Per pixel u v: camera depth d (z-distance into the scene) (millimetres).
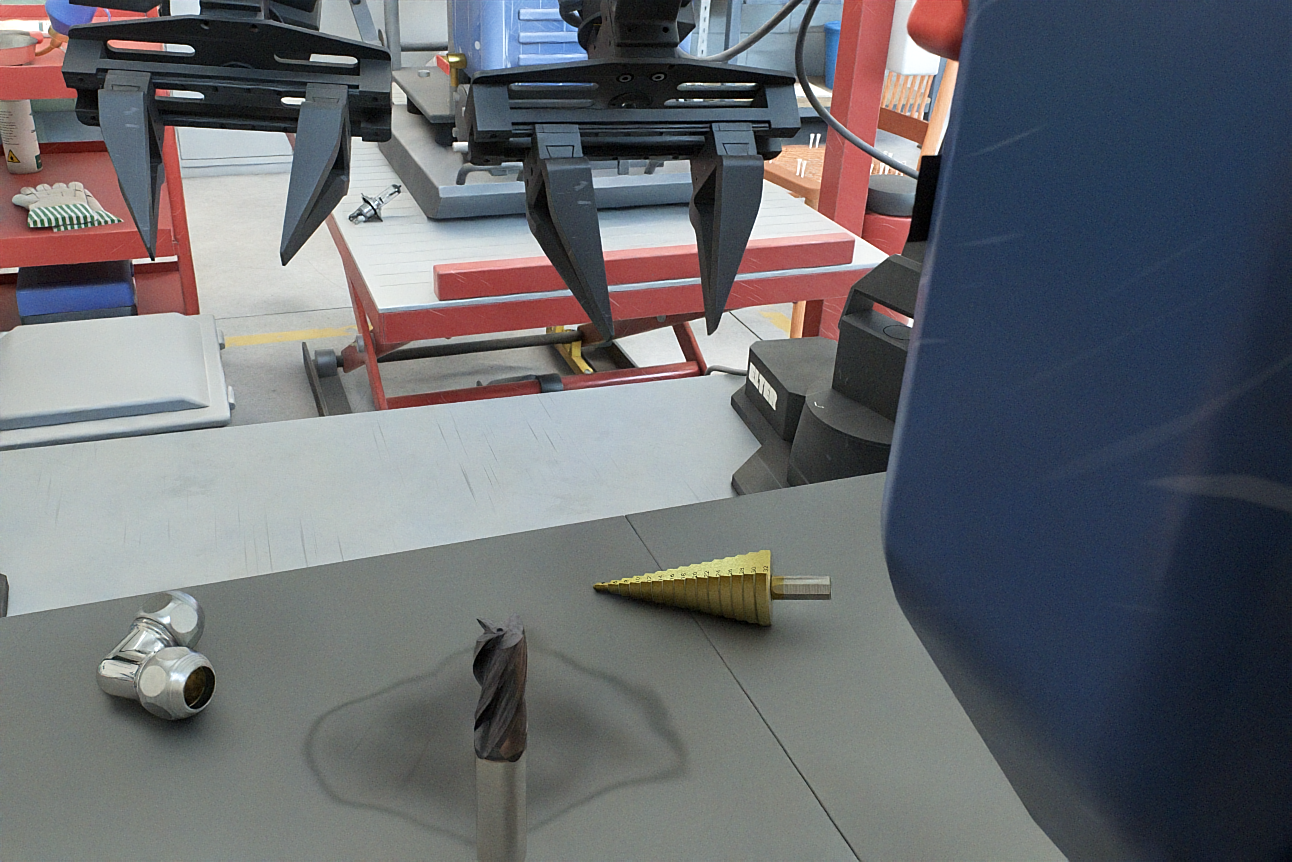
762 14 4995
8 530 792
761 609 470
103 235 2081
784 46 5101
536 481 888
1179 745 116
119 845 365
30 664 438
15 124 2395
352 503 846
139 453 893
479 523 831
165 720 415
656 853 374
